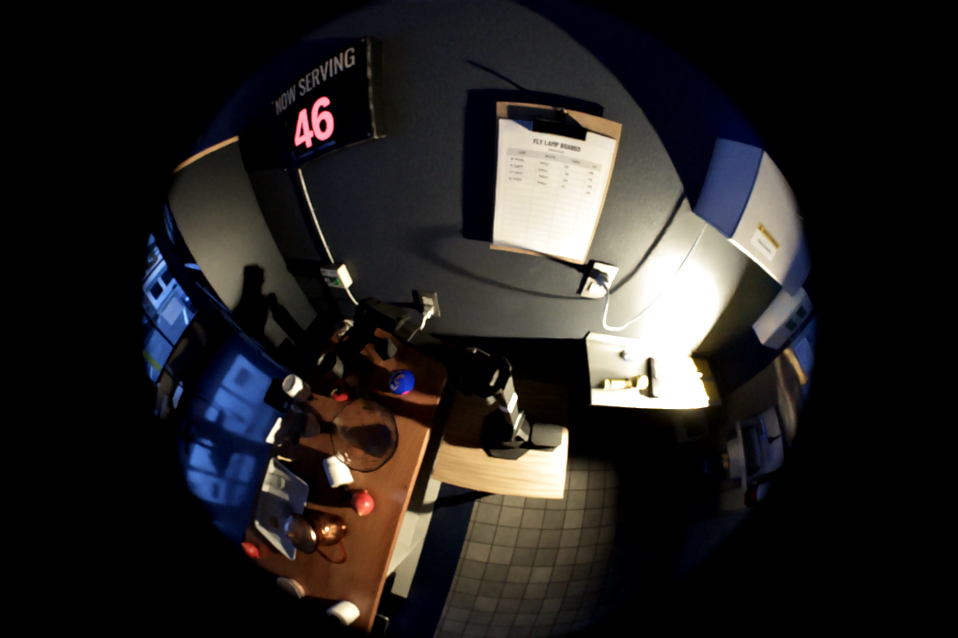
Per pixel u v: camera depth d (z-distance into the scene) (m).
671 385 0.489
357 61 0.128
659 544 0.477
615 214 0.338
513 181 0.337
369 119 0.235
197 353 1.199
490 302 0.620
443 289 0.623
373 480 0.444
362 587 0.160
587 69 0.141
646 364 0.559
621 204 0.318
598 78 0.148
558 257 0.440
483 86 0.212
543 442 0.595
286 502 0.295
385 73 0.185
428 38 0.127
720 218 0.176
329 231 0.527
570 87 0.180
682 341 0.528
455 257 0.525
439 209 0.430
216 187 0.216
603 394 0.501
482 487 0.532
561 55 0.132
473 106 0.246
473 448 0.629
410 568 0.547
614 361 0.575
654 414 1.079
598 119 0.205
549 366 0.819
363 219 0.479
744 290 0.288
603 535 0.707
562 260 0.459
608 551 0.597
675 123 0.145
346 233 0.525
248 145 0.241
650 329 0.536
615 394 0.497
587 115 0.206
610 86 0.152
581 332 0.626
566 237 0.396
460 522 0.884
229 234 0.357
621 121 0.197
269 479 0.325
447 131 0.291
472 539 0.797
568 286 0.510
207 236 0.255
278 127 0.203
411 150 0.328
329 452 0.477
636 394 0.489
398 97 0.234
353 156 0.340
